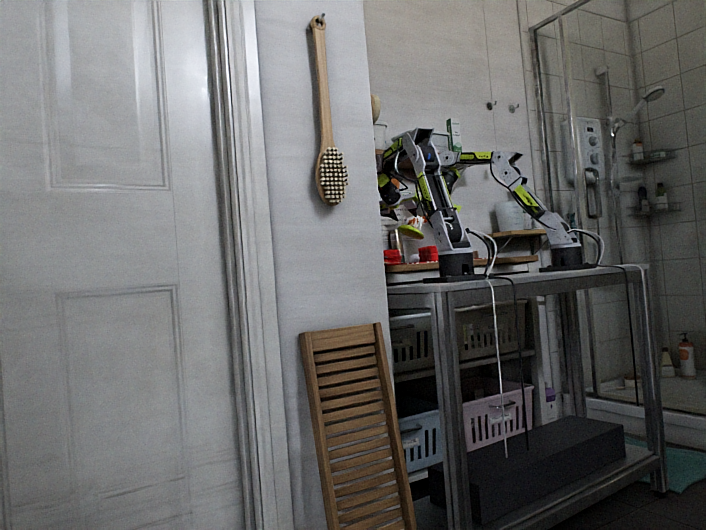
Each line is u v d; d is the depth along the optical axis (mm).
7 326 928
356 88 1240
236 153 1080
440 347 1213
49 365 956
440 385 1209
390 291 1345
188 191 1098
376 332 1185
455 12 2483
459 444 1201
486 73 2555
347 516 1070
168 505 1043
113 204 1026
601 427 1671
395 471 1145
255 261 1075
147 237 1053
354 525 1072
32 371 943
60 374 965
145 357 1040
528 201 1776
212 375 1098
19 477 922
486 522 1310
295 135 1155
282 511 1069
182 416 1068
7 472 916
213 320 1106
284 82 1151
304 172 1160
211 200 1121
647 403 1704
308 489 1116
